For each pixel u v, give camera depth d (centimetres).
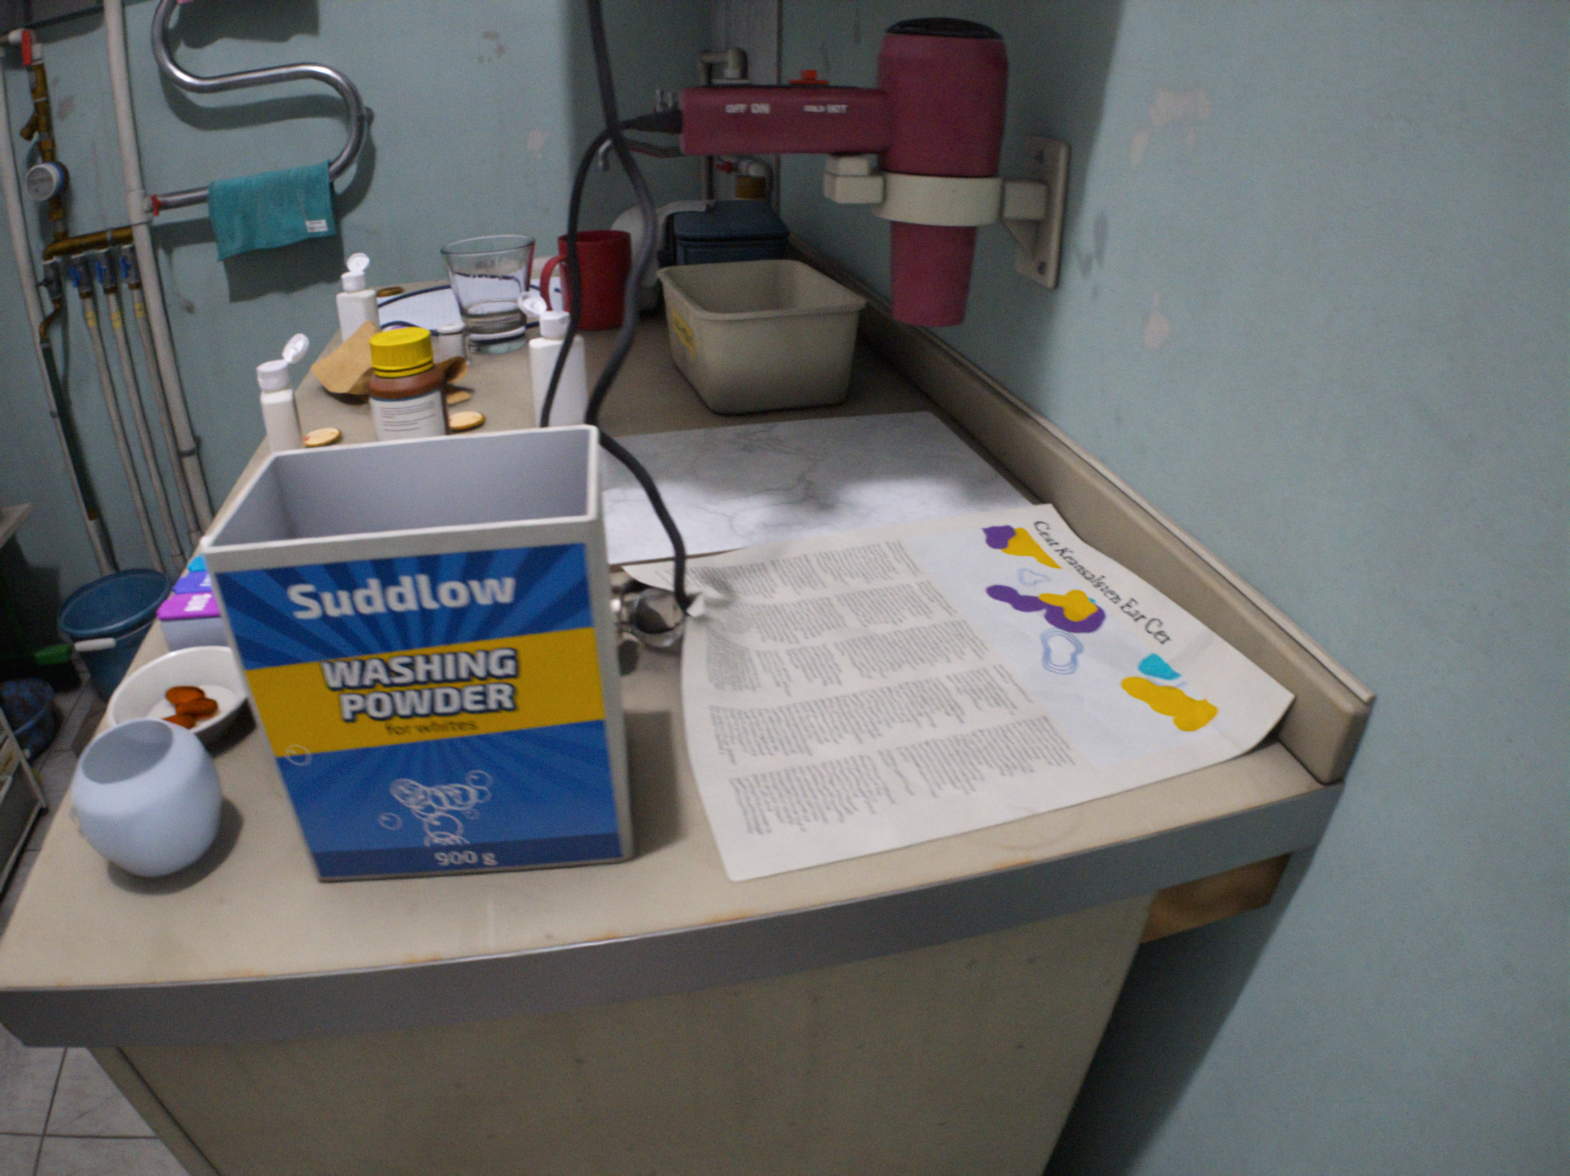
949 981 42.5
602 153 148.9
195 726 42.5
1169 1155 57.5
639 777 41.6
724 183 169.3
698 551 57.8
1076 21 54.1
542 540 29.6
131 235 150.9
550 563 30.0
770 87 53.7
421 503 36.4
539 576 30.1
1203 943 53.5
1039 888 38.4
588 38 162.6
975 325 76.3
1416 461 35.2
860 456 70.7
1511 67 26.4
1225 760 42.7
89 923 31.9
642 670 48.4
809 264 116.7
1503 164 28.1
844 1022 42.2
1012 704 46.3
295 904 34.1
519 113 166.7
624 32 163.6
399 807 33.8
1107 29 51.1
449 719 32.3
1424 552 35.3
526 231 178.5
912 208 57.1
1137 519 54.5
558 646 31.6
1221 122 43.4
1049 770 42.1
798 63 115.8
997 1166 55.7
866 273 101.1
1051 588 56.0
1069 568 58.1
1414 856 36.8
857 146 56.0
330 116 157.3
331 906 34.2
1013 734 44.3
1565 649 28.8
